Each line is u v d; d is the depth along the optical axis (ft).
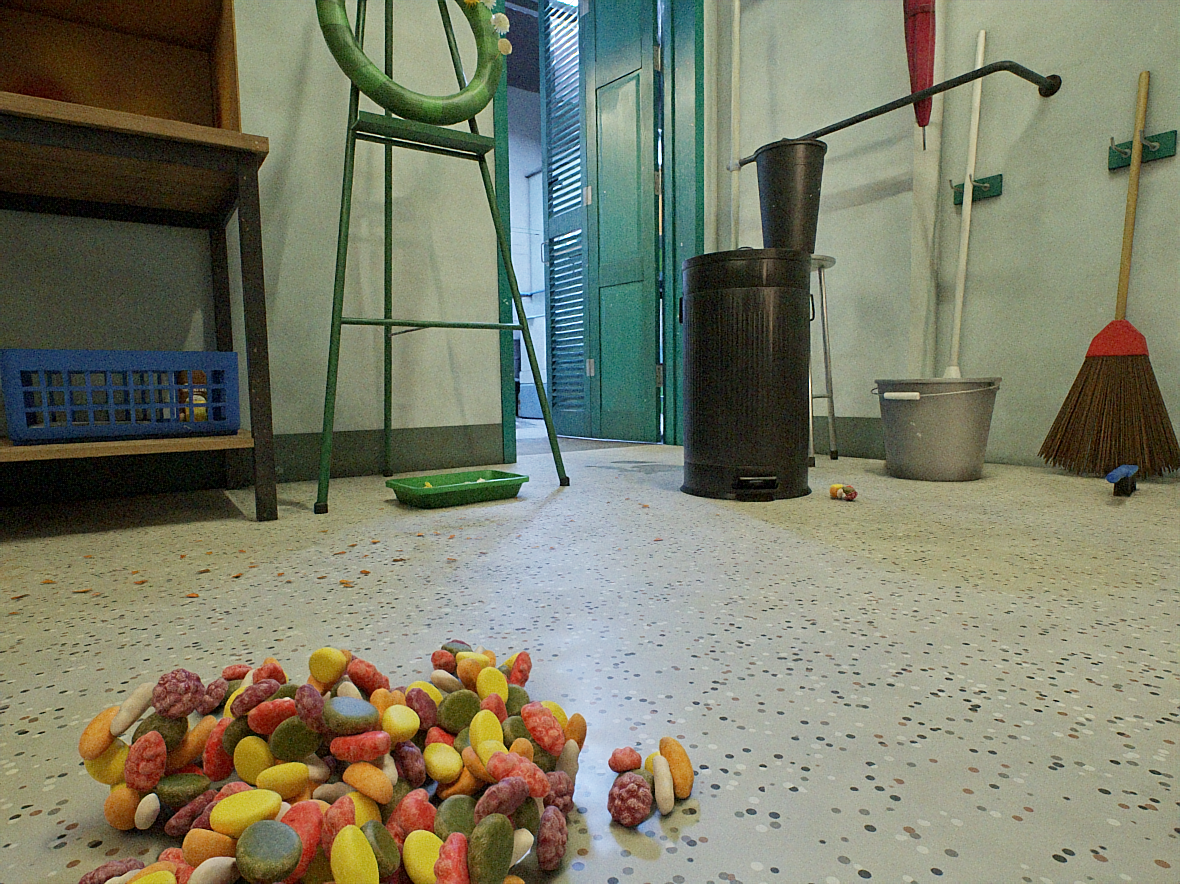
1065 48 6.269
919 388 5.756
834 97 7.698
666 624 2.478
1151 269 5.849
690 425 5.348
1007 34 6.663
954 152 7.153
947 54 7.149
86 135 3.916
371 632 2.448
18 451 3.839
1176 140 5.658
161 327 5.841
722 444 5.110
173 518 4.727
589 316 10.678
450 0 7.061
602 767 1.558
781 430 5.053
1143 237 5.881
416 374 7.115
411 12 6.847
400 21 6.792
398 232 6.916
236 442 4.447
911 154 7.000
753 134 8.700
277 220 6.289
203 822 1.088
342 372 6.698
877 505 4.766
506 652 2.242
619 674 2.057
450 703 1.555
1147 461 5.549
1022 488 5.393
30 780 1.545
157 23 5.174
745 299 4.954
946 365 7.365
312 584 3.065
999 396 6.936
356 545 3.815
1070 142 6.284
